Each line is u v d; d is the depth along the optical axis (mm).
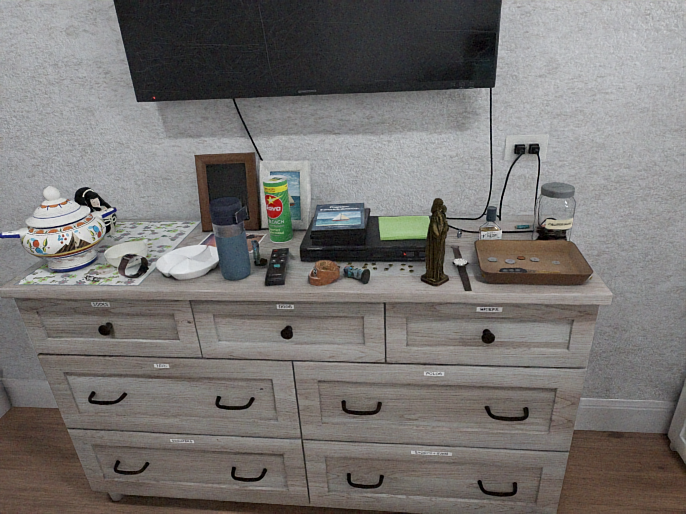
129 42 1271
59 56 1414
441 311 1119
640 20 1216
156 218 1614
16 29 1394
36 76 1448
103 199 1486
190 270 1227
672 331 1589
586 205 1437
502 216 1449
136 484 1515
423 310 1123
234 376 1275
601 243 1484
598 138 1351
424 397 1245
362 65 1234
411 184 1467
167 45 1264
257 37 1232
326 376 1241
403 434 1299
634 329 1601
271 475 1439
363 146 1433
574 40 1252
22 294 1200
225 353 1244
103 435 1432
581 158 1379
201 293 1140
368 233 1272
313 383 1256
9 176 1605
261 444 1376
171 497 1627
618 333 1614
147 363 1288
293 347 1211
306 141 1445
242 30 1228
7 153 1569
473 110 1354
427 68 1220
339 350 1200
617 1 1204
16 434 1925
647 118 1314
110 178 1568
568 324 1105
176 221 1553
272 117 1424
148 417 1378
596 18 1225
